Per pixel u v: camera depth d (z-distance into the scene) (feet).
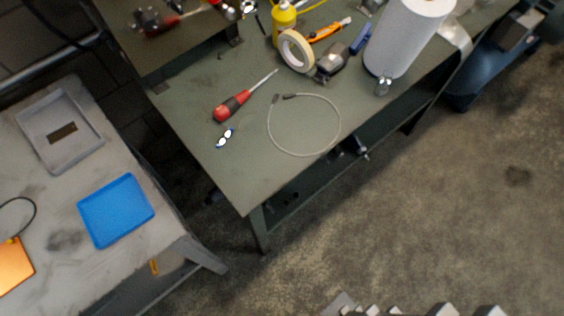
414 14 2.226
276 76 2.954
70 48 3.089
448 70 4.381
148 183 2.555
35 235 2.402
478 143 5.657
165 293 3.557
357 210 5.210
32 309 2.199
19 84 3.093
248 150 2.658
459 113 5.899
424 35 2.389
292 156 2.631
